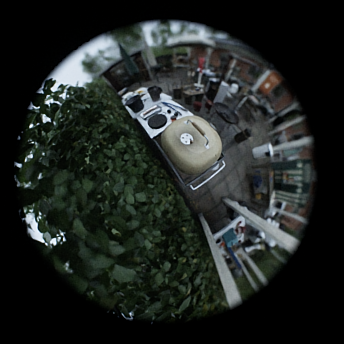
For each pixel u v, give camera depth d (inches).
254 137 30.82
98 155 12.90
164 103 21.91
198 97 40.69
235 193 42.60
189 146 14.55
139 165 18.06
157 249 6.14
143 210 11.32
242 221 16.49
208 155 14.18
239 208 20.63
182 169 18.19
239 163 41.77
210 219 47.55
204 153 14.05
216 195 47.57
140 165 18.39
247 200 36.72
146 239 5.59
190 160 15.20
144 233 6.55
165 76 56.07
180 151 15.51
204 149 13.89
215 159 15.45
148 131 24.05
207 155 14.18
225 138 44.88
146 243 5.20
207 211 48.71
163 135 17.68
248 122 30.89
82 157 7.56
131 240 4.23
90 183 3.72
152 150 57.62
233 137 42.25
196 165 15.39
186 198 52.48
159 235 8.21
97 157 12.64
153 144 57.67
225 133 44.46
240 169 41.50
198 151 14.18
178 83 51.19
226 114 29.39
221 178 46.86
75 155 5.45
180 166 17.82
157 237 7.65
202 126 13.76
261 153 20.45
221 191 46.60
